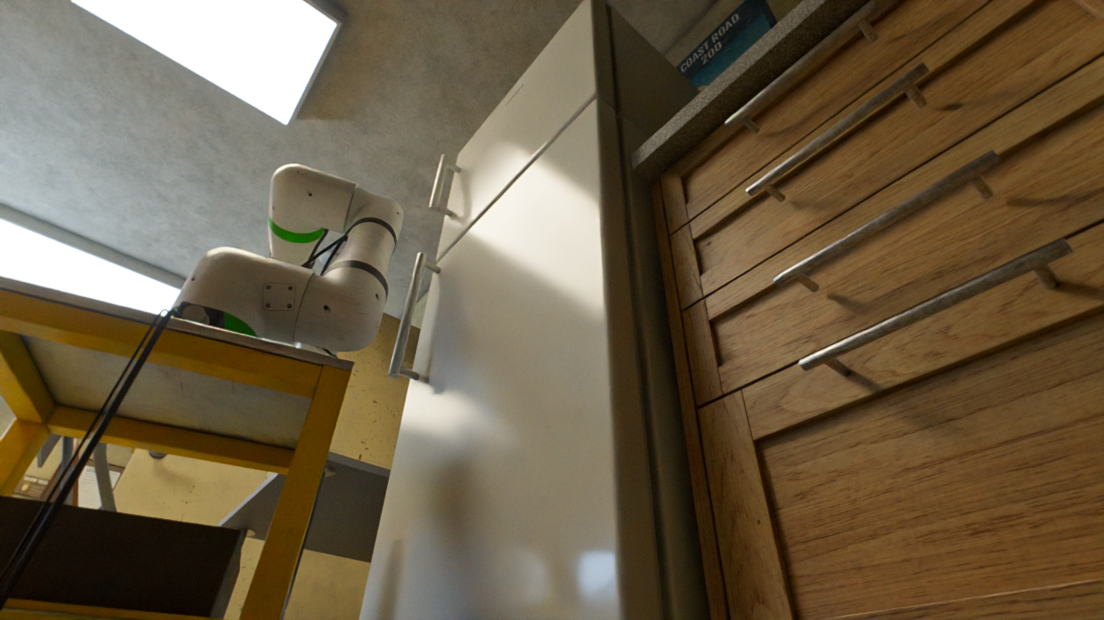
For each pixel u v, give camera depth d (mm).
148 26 2195
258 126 2638
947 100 552
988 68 532
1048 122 460
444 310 1175
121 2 2126
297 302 911
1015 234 445
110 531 607
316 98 2517
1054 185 444
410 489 935
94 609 533
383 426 2747
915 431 450
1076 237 411
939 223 506
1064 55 473
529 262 937
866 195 571
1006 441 400
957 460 419
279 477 1522
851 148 622
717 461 579
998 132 490
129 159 2806
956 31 568
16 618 496
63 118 2630
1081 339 390
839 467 486
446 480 845
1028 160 468
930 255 500
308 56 2273
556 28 2248
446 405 962
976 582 380
